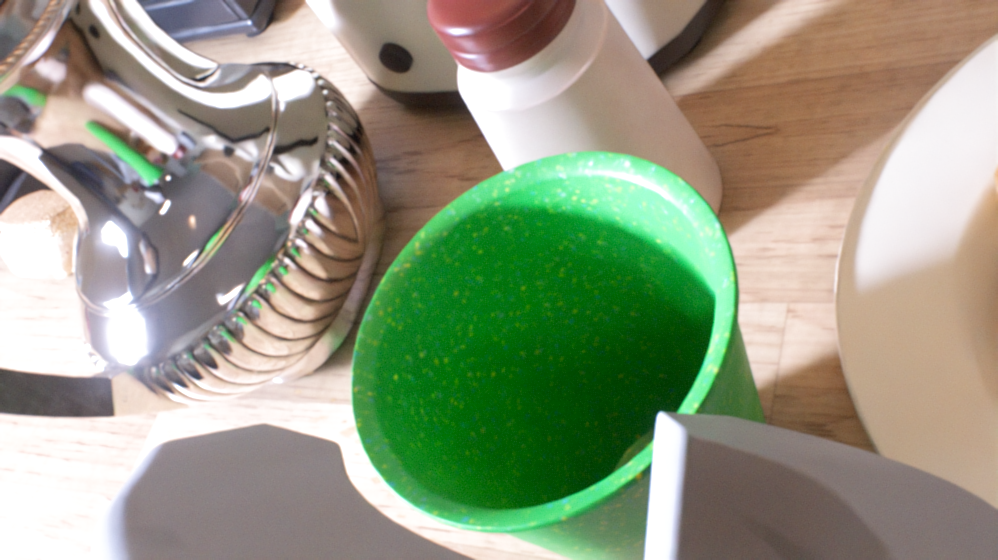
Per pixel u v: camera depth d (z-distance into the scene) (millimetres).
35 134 296
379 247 390
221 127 338
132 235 327
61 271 459
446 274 235
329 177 345
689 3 351
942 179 279
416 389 229
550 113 273
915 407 249
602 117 279
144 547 89
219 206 328
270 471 112
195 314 326
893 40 331
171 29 522
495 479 240
